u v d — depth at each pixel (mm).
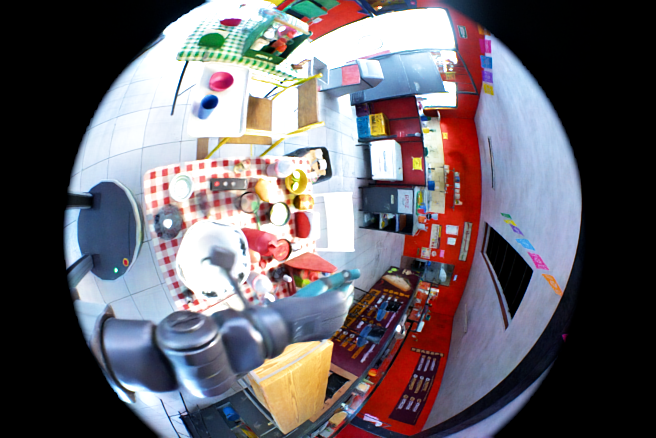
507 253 1758
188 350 69
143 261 671
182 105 649
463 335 2554
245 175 608
